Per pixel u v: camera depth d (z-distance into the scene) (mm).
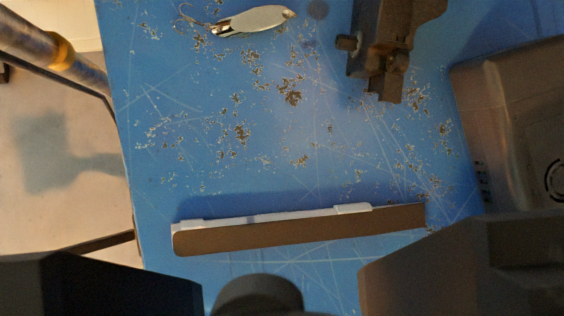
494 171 300
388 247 310
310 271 299
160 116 276
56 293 75
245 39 286
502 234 69
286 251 295
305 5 293
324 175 299
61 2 766
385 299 116
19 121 960
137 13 272
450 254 83
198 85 280
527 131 287
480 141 303
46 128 971
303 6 293
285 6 287
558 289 59
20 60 302
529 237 69
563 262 68
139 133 274
